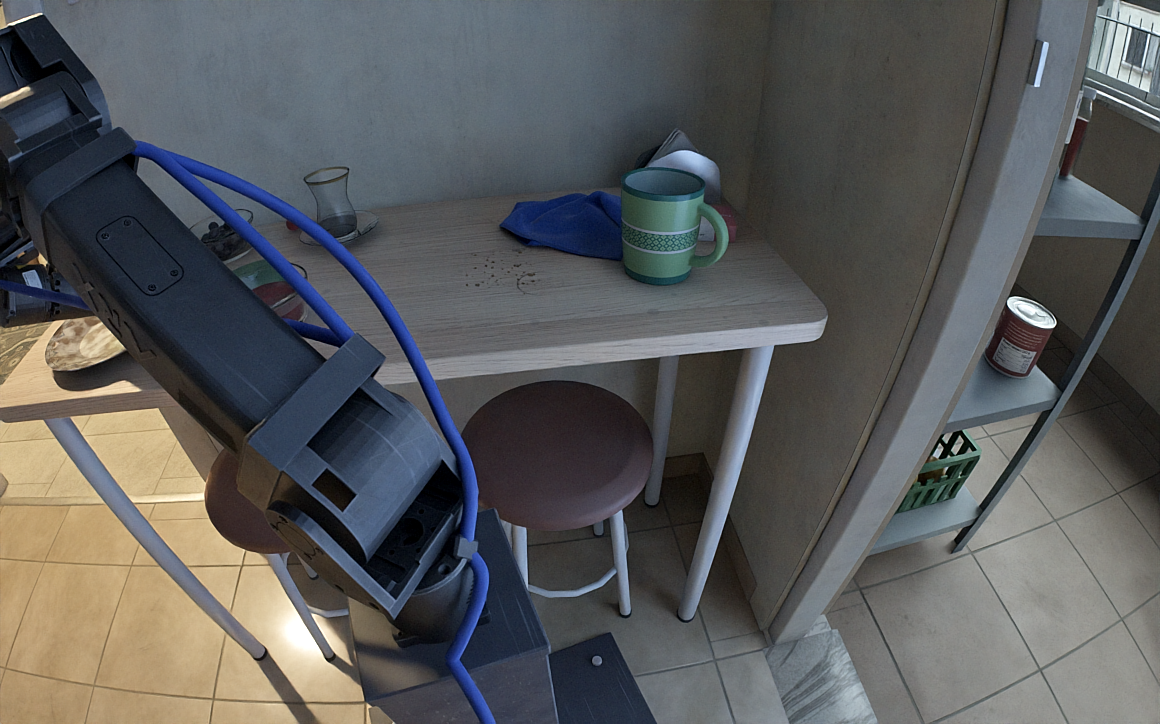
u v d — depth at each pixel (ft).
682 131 2.443
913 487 3.309
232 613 3.346
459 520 0.874
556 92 2.490
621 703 2.968
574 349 1.733
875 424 2.128
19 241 1.093
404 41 2.220
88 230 0.615
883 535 3.362
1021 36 1.096
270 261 0.737
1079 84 1.269
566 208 2.416
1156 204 1.832
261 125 2.318
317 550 0.673
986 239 1.457
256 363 0.697
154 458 4.474
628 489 2.534
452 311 1.881
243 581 3.562
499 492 2.501
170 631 3.160
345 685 3.027
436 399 0.887
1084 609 3.090
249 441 0.622
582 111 2.568
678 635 3.354
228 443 0.714
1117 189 4.606
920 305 1.755
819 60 2.053
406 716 0.915
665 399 3.478
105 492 1.968
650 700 3.012
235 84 2.166
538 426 2.814
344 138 2.449
